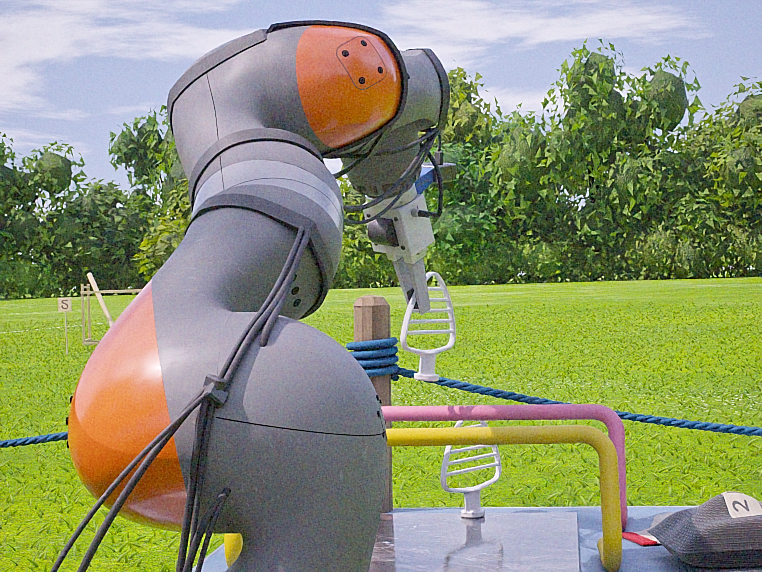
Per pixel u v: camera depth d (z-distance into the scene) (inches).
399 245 70.78
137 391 39.11
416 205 70.31
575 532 71.17
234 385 38.56
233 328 39.94
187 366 39.01
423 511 79.79
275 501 38.72
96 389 39.96
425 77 64.96
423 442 63.09
